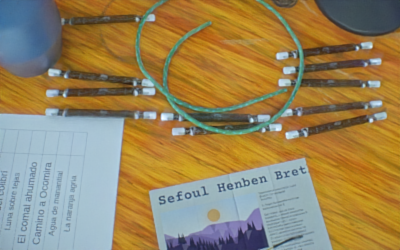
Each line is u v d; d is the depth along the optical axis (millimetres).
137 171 542
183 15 630
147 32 616
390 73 617
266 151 563
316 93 598
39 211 516
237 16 635
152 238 514
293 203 540
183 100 581
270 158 560
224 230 522
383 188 555
